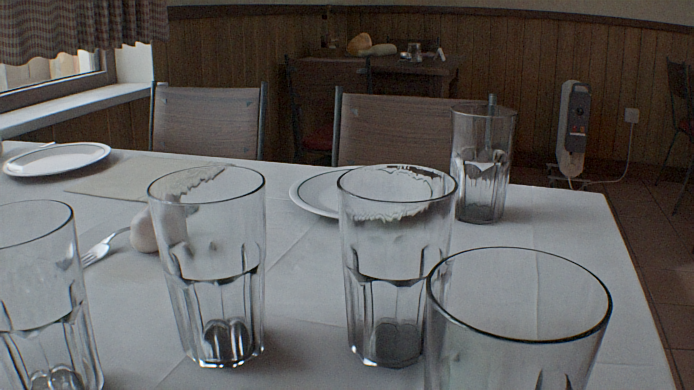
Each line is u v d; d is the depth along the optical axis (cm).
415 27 328.8
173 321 40.8
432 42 321.8
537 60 310.3
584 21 290.9
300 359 36.4
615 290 43.8
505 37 312.3
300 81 199.0
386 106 110.4
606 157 314.3
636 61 289.0
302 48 276.8
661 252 210.1
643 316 39.4
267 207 64.9
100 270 48.7
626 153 308.9
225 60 203.8
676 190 288.3
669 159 299.9
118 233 53.7
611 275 46.5
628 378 32.2
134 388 32.7
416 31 329.4
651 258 205.4
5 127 105.9
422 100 108.3
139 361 35.6
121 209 64.4
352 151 112.5
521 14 302.5
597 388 31.7
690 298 171.9
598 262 49.1
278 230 58.2
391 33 335.2
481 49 319.7
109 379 33.4
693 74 205.7
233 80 211.7
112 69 164.6
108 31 131.0
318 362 36.1
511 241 54.6
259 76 233.3
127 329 39.4
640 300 41.8
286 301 44.0
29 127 112.8
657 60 284.0
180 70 175.9
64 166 81.4
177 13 166.5
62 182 75.4
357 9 334.8
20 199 68.2
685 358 139.0
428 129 108.5
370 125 111.4
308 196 65.2
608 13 285.8
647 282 186.3
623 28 285.5
